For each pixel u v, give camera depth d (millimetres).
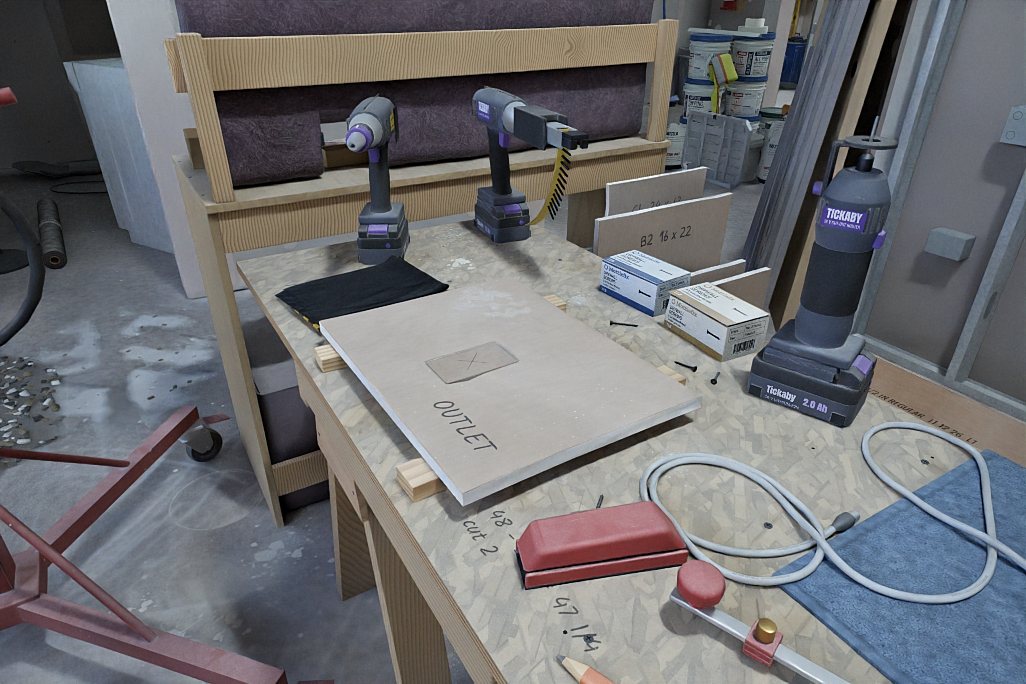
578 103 1732
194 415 1888
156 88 2545
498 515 614
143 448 1723
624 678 473
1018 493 641
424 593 656
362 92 1439
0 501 1821
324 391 797
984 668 480
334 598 1536
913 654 488
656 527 543
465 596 534
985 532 596
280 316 972
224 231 1352
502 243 1247
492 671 492
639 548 543
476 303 934
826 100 2257
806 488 650
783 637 503
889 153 2389
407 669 1153
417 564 652
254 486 1872
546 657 487
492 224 1234
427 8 1440
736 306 884
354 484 1027
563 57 1623
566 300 1027
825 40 2358
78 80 3204
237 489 1861
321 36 1324
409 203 1537
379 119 1024
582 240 2311
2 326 2714
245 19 1271
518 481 625
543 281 1091
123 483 1632
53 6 4635
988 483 644
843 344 737
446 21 1473
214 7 1239
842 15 2194
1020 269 2161
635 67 1784
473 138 1619
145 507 1799
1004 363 2269
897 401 1323
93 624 1261
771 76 7155
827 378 730
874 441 717
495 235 1238
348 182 1463
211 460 1972
